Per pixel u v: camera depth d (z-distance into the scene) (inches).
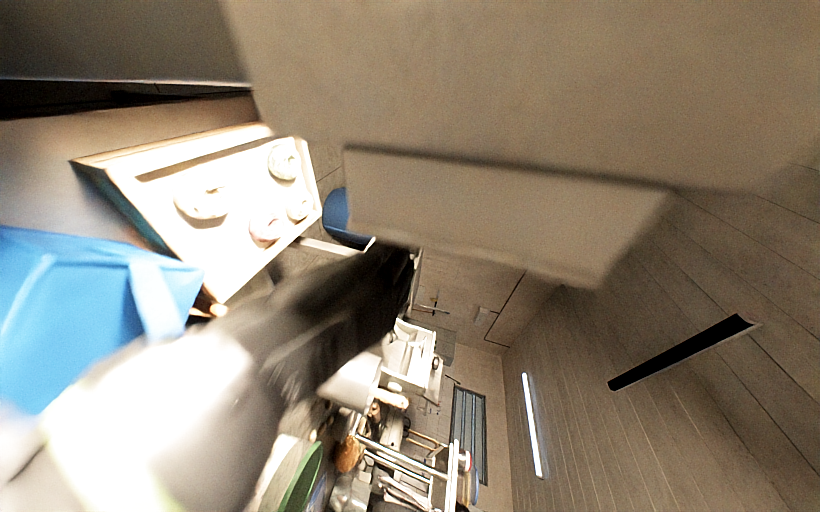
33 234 9.79
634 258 76.30
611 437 70.11
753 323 43.50
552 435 98.08
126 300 9.31
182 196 13.38
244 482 2.17
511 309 141.60
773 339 41.29
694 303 55.72
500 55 2.01
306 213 24.85
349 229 4.23
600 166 2.29
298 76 2.69
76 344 8.14
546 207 2.86
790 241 41.72
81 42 4.23
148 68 4.11
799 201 41.55
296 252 66.03
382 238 4.06
